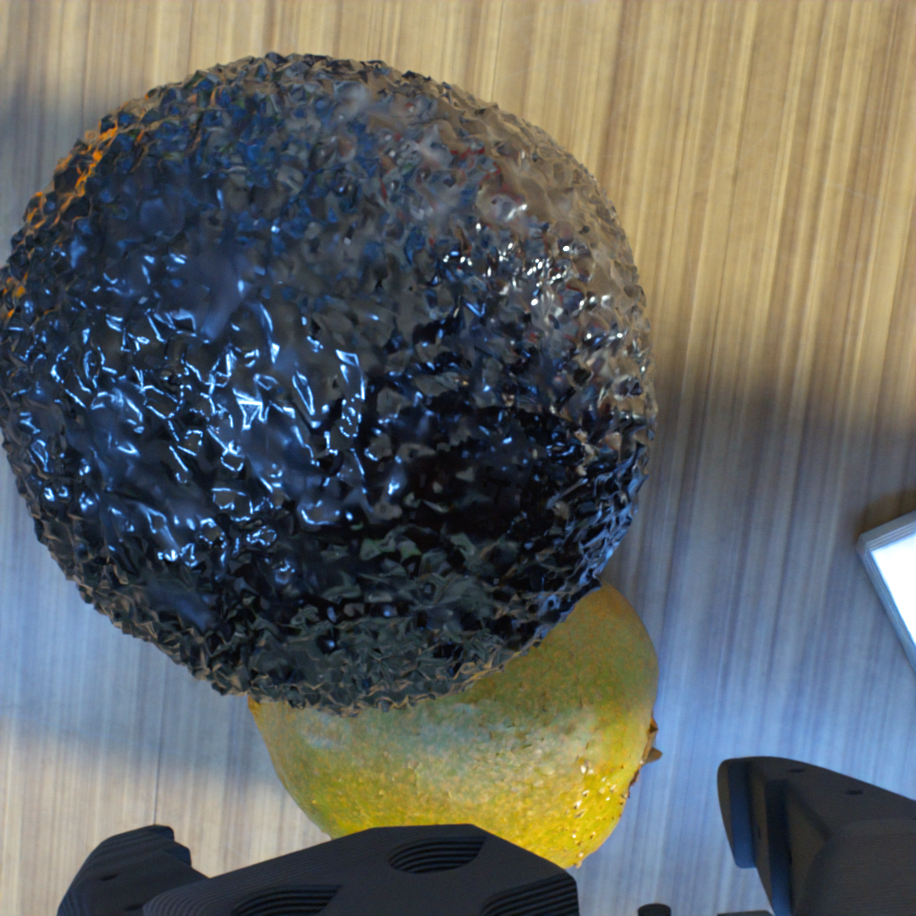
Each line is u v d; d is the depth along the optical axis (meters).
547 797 0.177
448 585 0.127
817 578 0.209
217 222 0.120
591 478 0.129
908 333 0.203
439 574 0.125
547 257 0.123
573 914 0.078
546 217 0.125
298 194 0.119
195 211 0.120
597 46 0.203
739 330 0.206
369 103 0.125
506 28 0.205
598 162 0.205
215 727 0.225
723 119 0.202
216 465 0.122
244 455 0.121
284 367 0.118
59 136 0.215
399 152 0.121
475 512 0.123
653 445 0.210
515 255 0.122
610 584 0.213
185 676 0.224
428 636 0.130
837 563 0.209
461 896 0.075
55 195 0.131
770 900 0.139
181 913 0.080
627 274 0.140
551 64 0.204
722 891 0.217
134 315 0.122
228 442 0.121
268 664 0.136
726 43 0.201
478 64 0.206
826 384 0.205
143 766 0.227
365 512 0.121
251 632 0.131
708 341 0.207
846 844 0.078
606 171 0.205
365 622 0.128
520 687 0.175
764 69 0.201
